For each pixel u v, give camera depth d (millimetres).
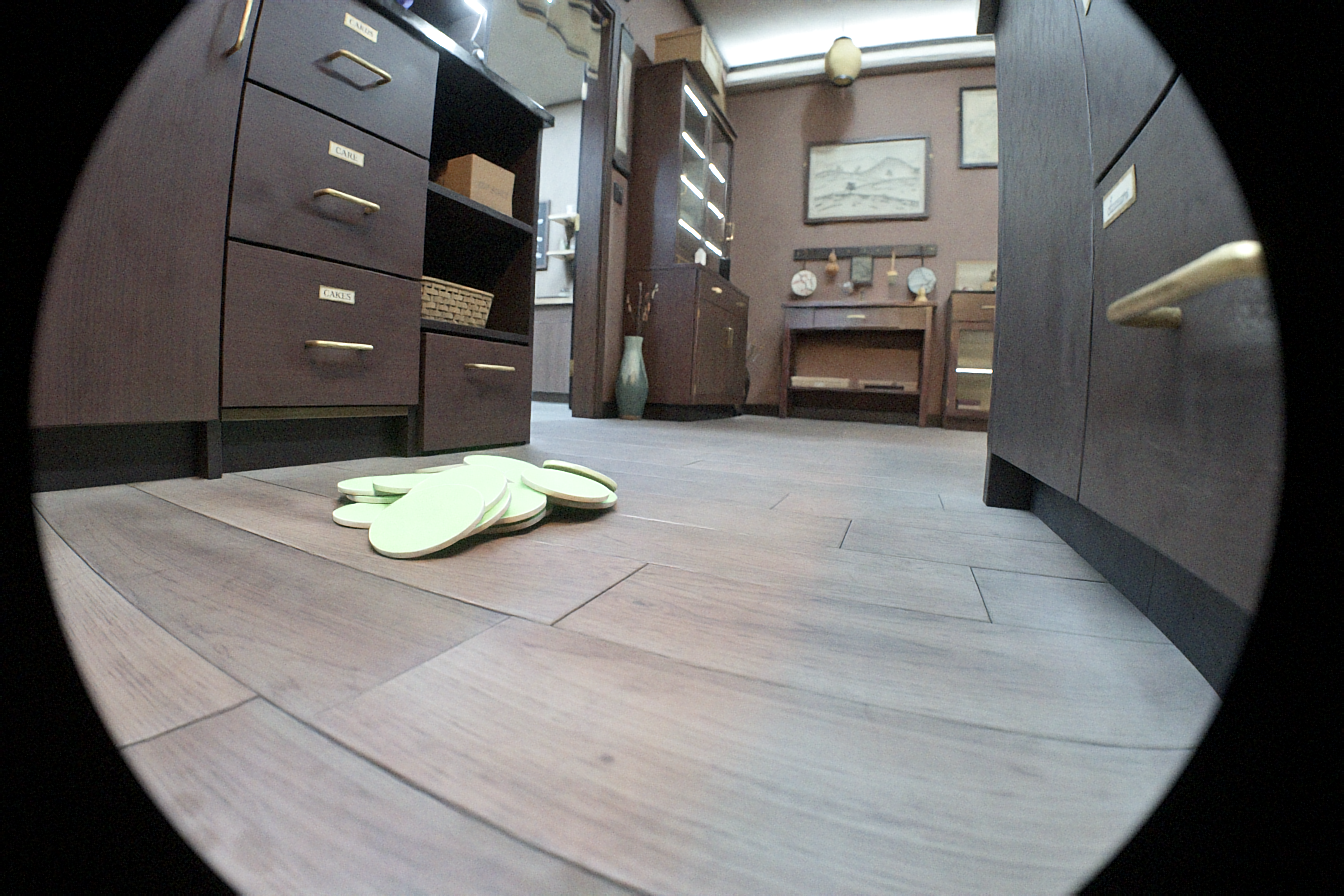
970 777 211
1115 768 205
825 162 3878
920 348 3680
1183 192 232
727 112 4175
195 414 688
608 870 164
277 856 150
